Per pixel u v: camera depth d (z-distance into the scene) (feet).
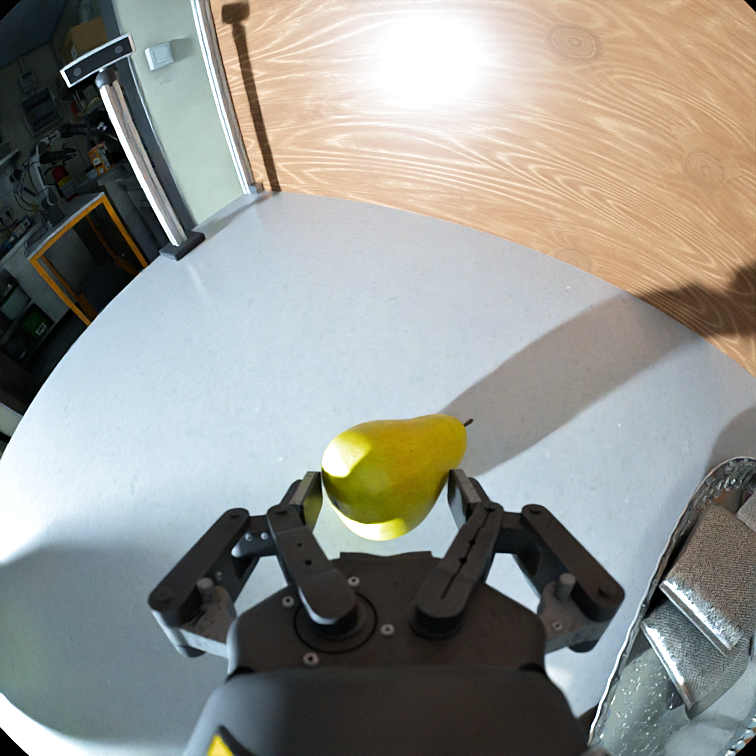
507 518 0.340
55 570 0.402
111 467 0.604
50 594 0.352
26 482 0.536
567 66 0.437
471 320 0.831
